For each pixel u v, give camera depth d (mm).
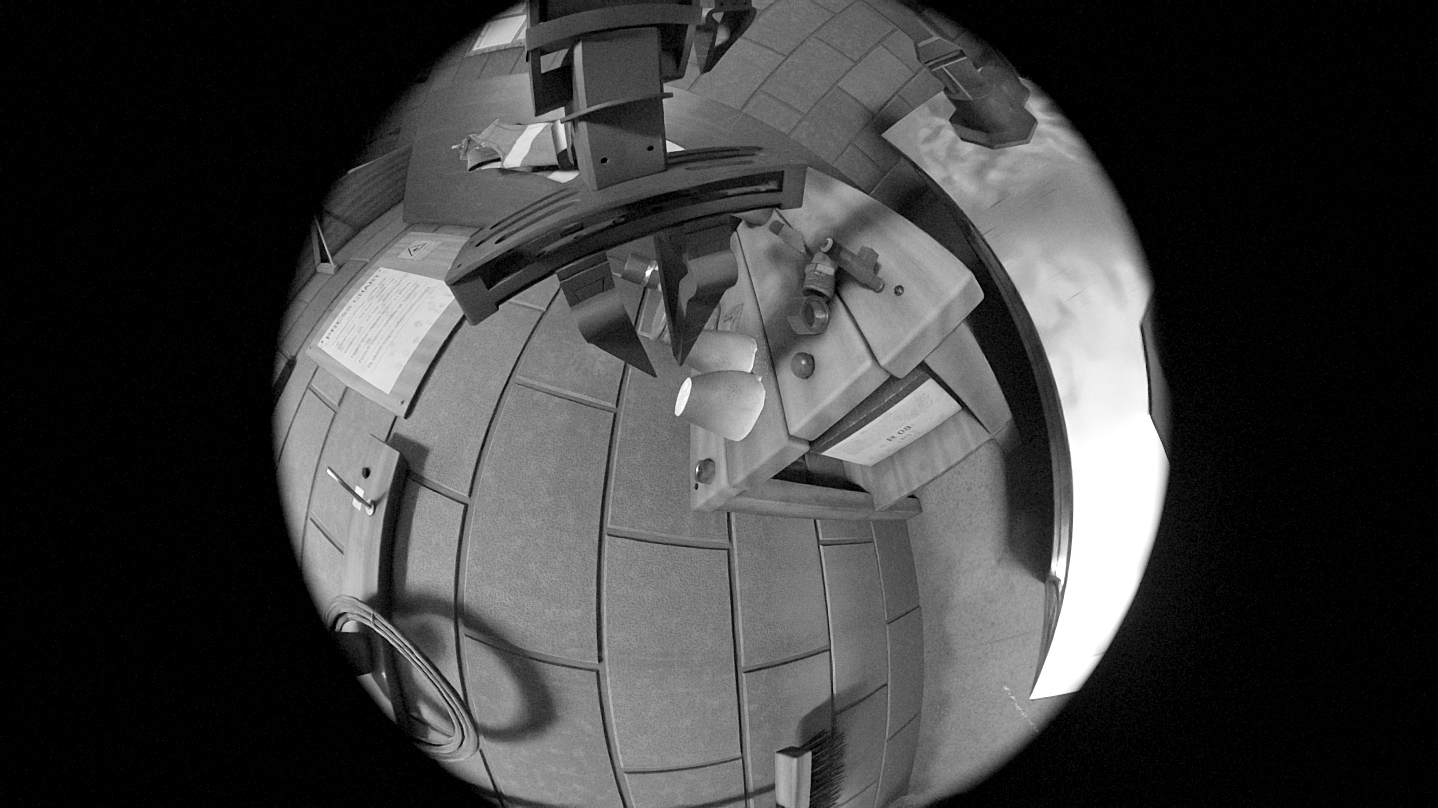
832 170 522
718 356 380
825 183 325
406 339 285
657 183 73
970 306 156
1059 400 128
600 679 237
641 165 75
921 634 504
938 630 471
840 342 254
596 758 130
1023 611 256
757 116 647
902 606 538
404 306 297
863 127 625
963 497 585
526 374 430
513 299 491
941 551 589
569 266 87
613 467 436
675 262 143
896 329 198
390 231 295
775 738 243
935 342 186
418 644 97
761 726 257
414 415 267
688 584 382
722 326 527
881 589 548
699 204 93
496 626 205
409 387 267
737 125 438
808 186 368
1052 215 90
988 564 434
